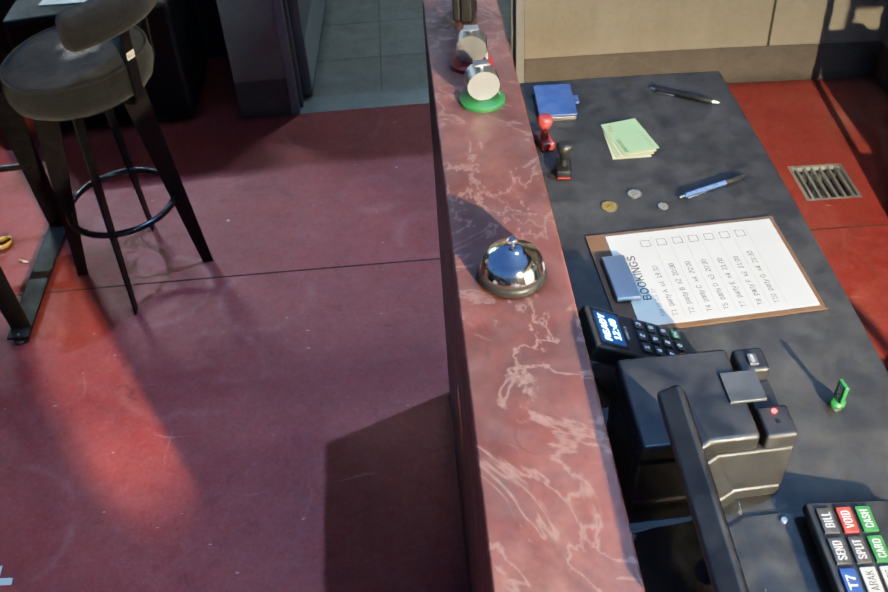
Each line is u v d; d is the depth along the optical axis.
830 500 1.119
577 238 1.506
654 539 1.091
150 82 3.444
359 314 2.744
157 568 2.150
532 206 1.257
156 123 2.590
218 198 3.199
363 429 2.430
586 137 1.716
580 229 1.522
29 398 2.562
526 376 1.036
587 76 3.539
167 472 2.355
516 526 0.895
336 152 3.364
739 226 1.503
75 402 2.544
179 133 3.521
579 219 1.541
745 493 1.120
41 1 3.304
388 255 2.932
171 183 2.737
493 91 1.431
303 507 2.261
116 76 2.326
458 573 2.109
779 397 1.243
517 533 0.890
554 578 0.852
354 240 2.994
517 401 1.010
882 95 3.501
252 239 3.025
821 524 1.055
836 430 1.197
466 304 1.124
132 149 3.460
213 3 3.783
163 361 2.643
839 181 3.202
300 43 3.496
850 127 3.344
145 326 2.752
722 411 1.069
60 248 3.017
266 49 3.371
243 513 2.255
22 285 2.920
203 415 2.489
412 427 2.427
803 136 3.311
